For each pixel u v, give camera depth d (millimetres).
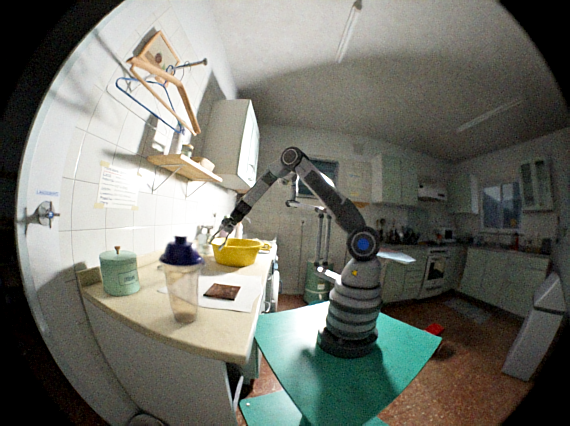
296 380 287
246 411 512
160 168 682
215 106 1097
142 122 485
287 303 2084
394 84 1175
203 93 913
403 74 1000
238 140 1096
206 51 740
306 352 400
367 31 677
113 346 226
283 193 2400
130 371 225
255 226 2383
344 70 1177
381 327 501
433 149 2218
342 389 247
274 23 727
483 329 746
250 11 599
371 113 1789
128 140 438
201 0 379
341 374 300
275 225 2390
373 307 381
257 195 651
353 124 2147
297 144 2418
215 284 534
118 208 443
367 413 160
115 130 359
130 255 367
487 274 1226
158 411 220
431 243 1999
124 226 479
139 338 232
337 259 2403
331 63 1118
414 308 1719
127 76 307
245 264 817
